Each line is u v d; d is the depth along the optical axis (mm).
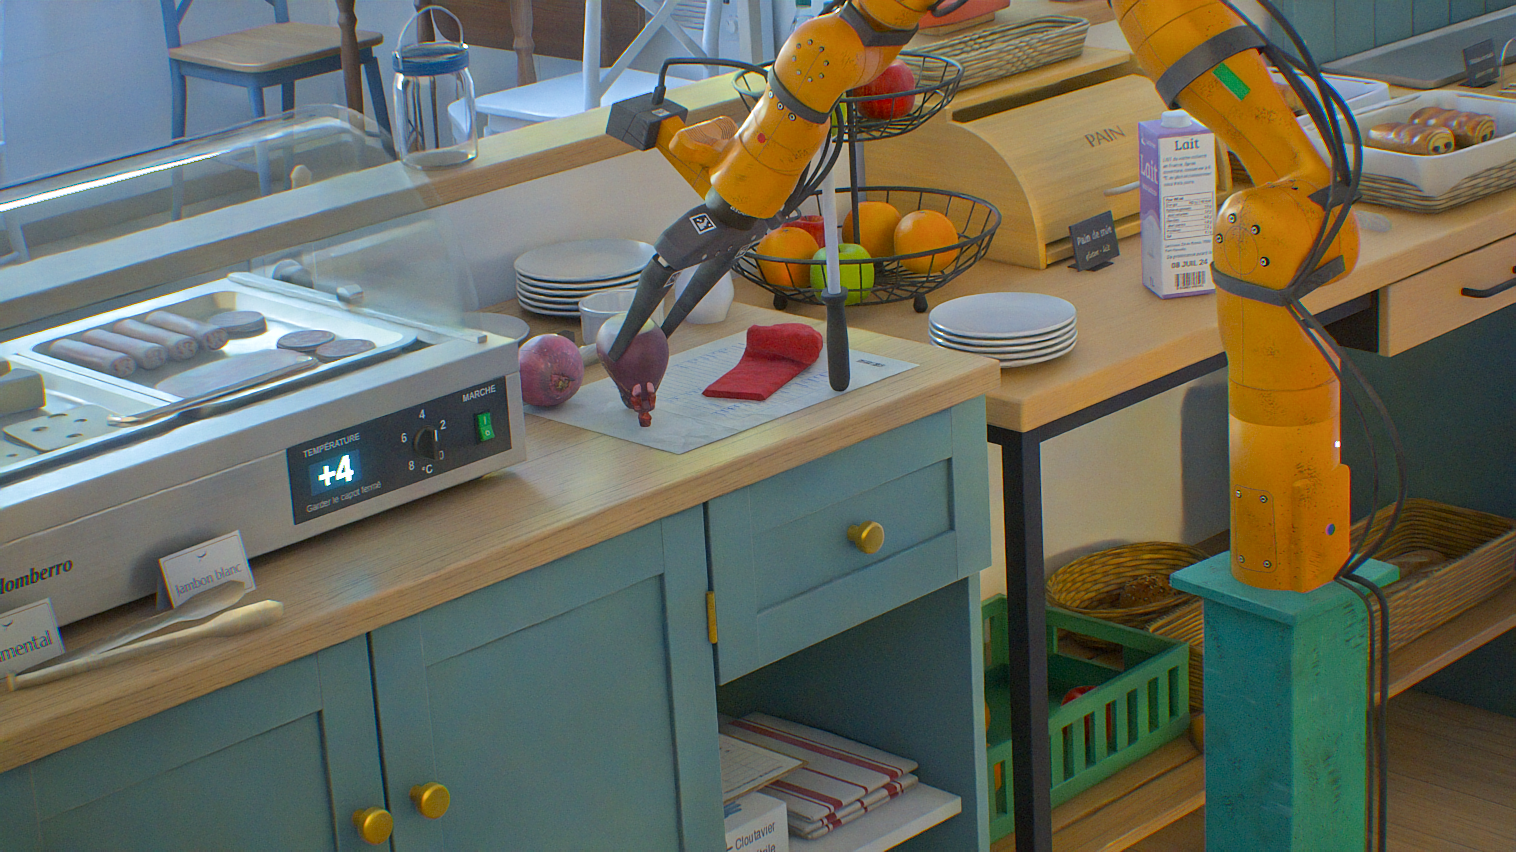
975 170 3717
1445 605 4080
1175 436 4452
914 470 3123
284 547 2754
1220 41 2531
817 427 2985
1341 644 2605
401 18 7903
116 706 2455
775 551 3009
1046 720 3382
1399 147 3920
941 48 3883
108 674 2492
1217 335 3443
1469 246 3786
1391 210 3858
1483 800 4181
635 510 2827
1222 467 4548
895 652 3355
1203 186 3509
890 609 3136
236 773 2589
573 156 3529
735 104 3696
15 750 2393
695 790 2980
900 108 3561
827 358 3070
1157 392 3425
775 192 2855
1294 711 2581
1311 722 2600
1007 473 3291
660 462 2914
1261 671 2595
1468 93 4116
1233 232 2501
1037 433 3280
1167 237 3518
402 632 2682
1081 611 4029
